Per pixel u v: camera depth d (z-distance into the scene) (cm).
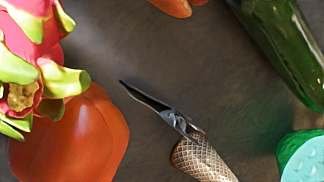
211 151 41.9
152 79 37.5
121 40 33.9
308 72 41.4
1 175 33.0
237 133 47.9
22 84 15.0
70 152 26.7
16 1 17.8
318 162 9.1
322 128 59.0
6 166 32.9
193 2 30.6
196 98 41.6
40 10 18.7
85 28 31.6
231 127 46.8
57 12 20.9
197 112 42.6
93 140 27.2
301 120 54.7
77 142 26.8
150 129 40.0
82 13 30.9
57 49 20.3
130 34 34.1
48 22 19.9
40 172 26.9
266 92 47.7
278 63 41.0
